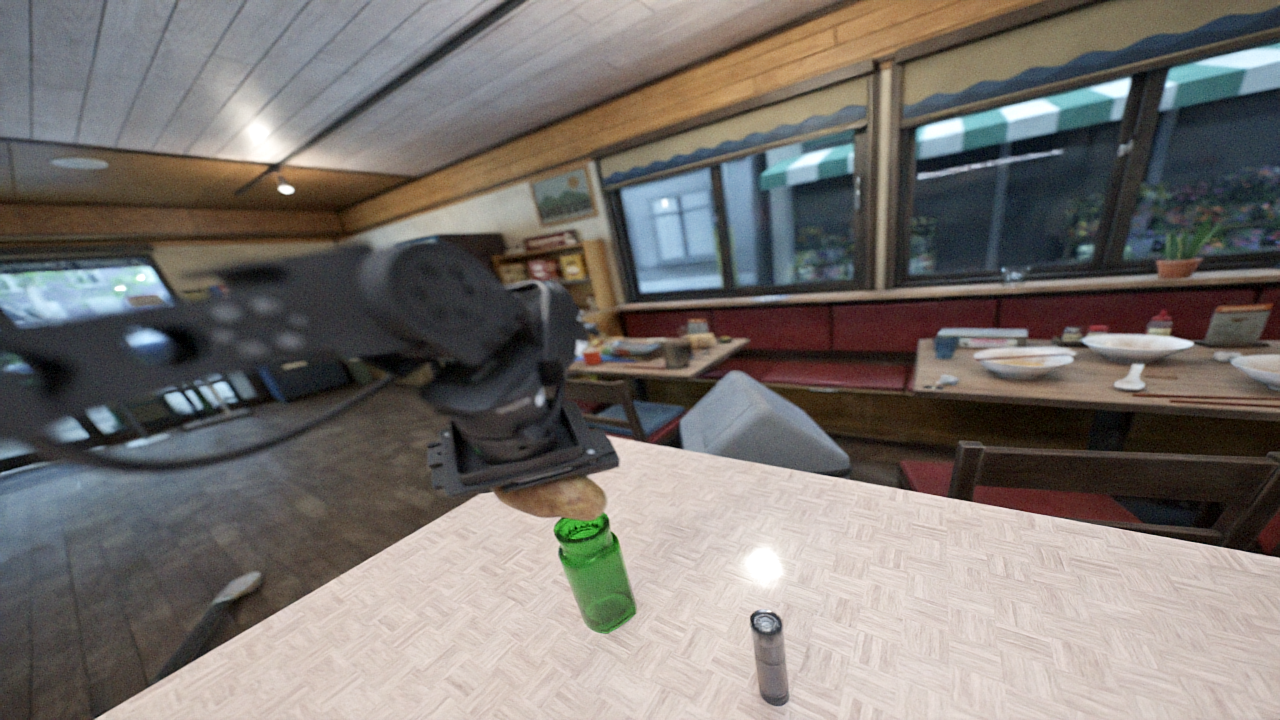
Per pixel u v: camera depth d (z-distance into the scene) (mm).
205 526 2019
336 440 3018
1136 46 1369
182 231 3644
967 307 1886
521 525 639
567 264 2868
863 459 1893
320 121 2239
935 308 1953
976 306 1867
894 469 1783
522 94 2213
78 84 1633
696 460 775
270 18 1393
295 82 1815
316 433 3235
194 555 1785
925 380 1261
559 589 501
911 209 1938
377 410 3666
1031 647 367
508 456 267
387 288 157
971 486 755
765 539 543
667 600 466
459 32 1600
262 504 2173
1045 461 689
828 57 1812
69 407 101
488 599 499
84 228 3221
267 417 3885
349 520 1913
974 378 1229
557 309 263
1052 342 1465
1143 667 340
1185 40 1316
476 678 402
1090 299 1661
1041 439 1625
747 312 2462
